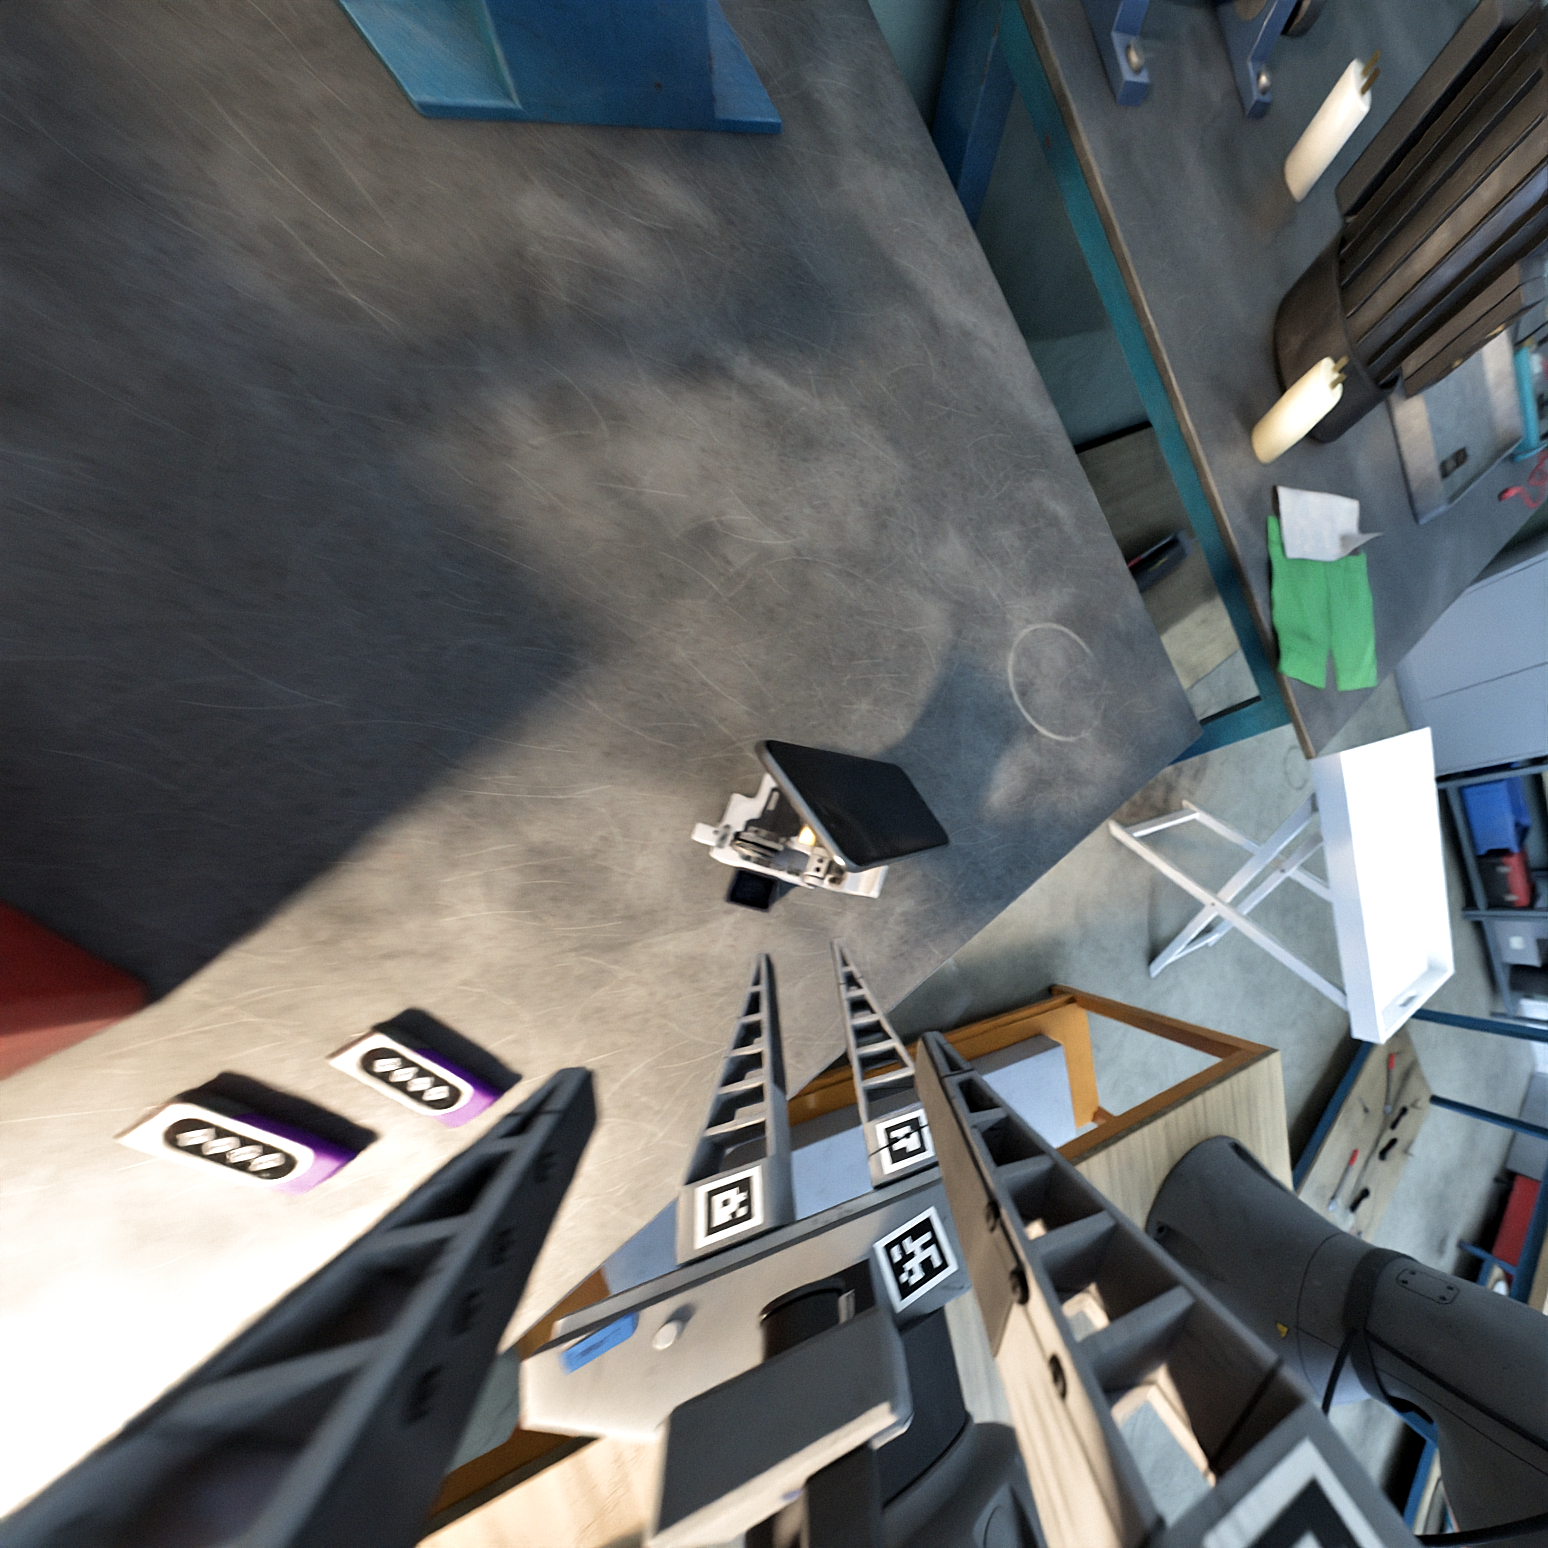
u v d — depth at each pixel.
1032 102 0.359
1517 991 3.244
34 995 0.145
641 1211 0.250
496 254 0.213
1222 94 0.407
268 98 0.181
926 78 0.395
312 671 0.190
